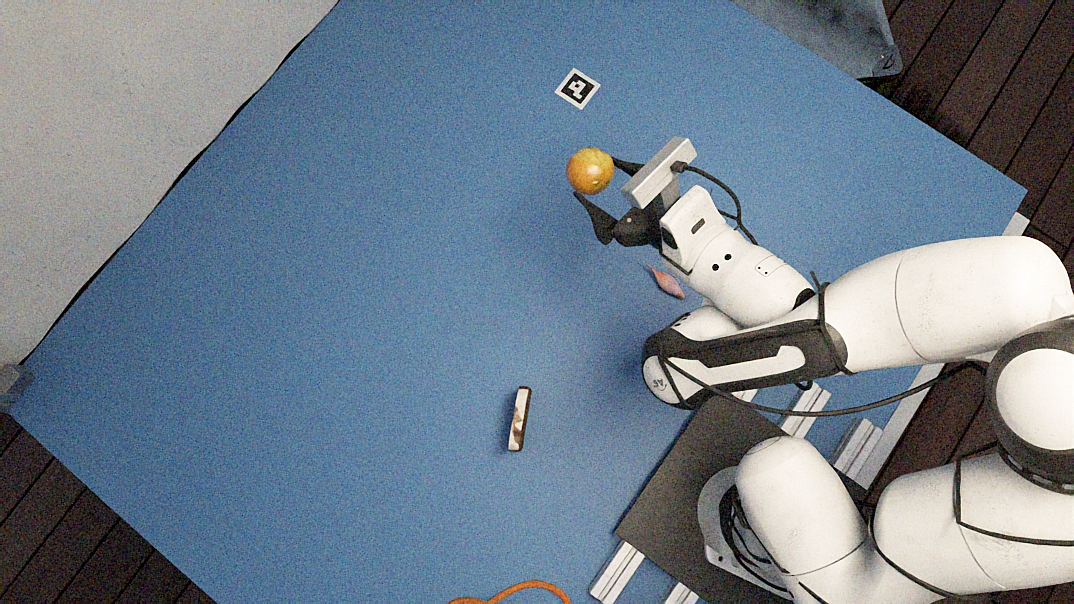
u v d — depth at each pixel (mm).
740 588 998
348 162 1198
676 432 1092
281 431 1102
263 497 1080
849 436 1058
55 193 986
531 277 1149
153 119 1070
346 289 1150
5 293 1022
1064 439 411
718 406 1054
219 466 1091
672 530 1016
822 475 667
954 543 520
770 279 699
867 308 582
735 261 720
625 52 1235
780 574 685
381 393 1112
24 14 794
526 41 1242
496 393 1109
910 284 554
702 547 1011
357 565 1057
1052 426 414
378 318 1139
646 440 1090
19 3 780
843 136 1194
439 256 1159
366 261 1160
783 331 614
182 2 976
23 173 920
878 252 1149
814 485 658
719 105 1210
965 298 516
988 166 1178
